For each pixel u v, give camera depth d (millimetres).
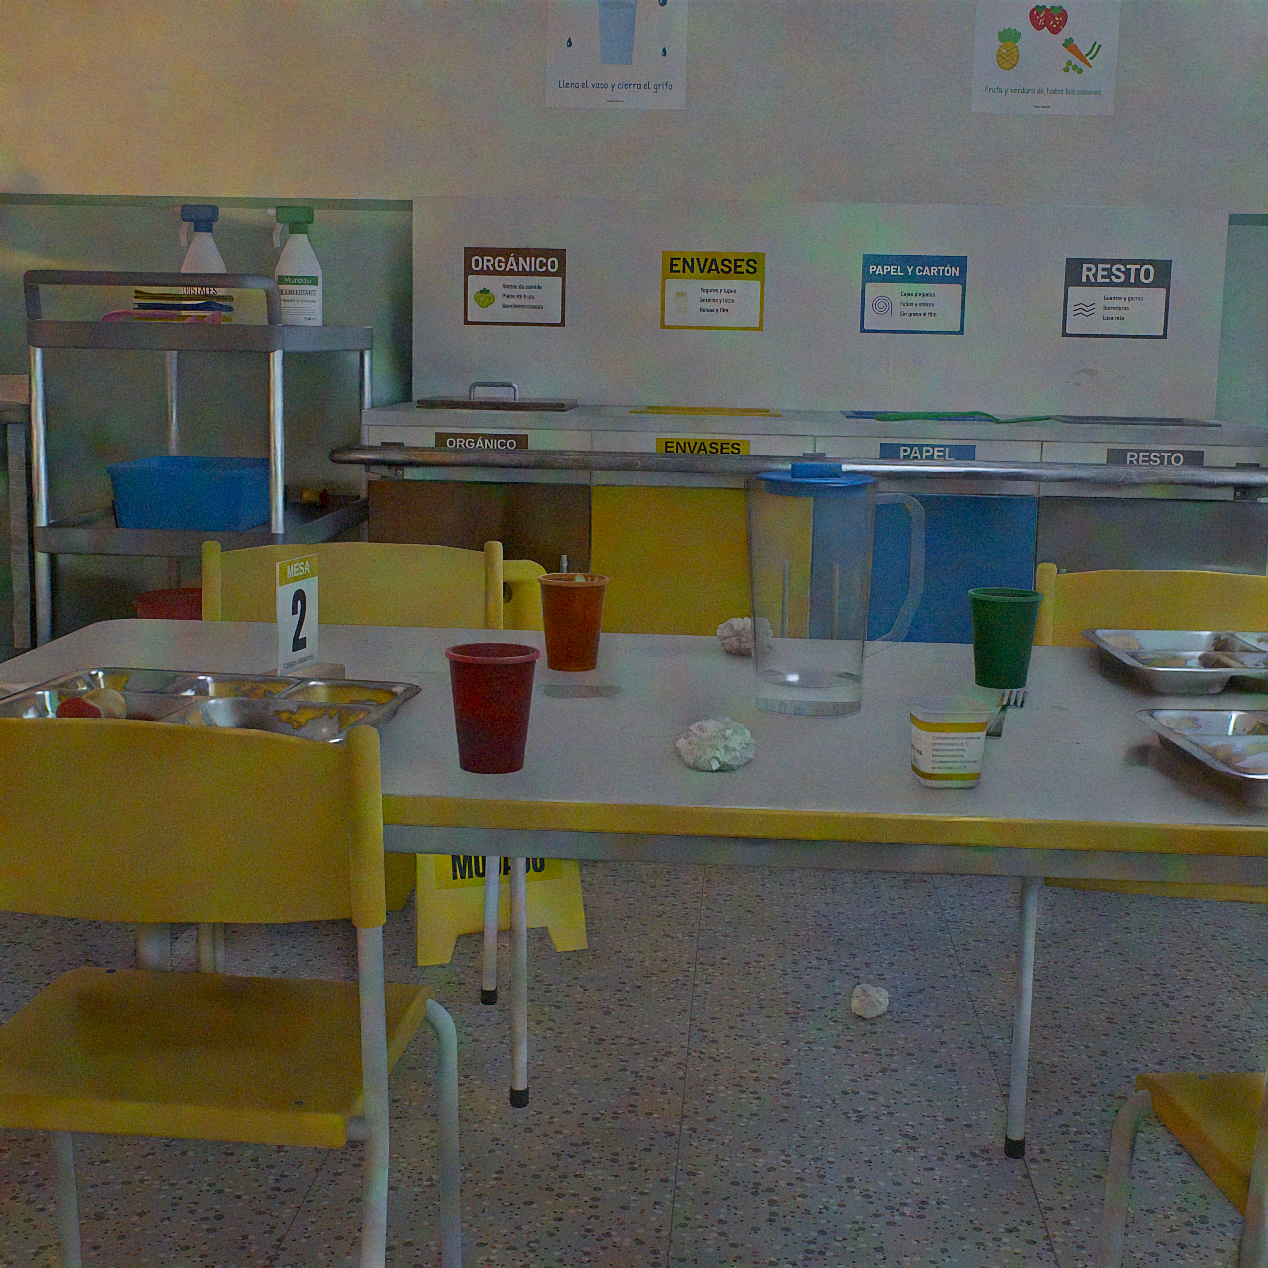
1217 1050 2510
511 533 3613
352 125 4023
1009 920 3056
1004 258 3937
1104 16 3887
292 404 4126
